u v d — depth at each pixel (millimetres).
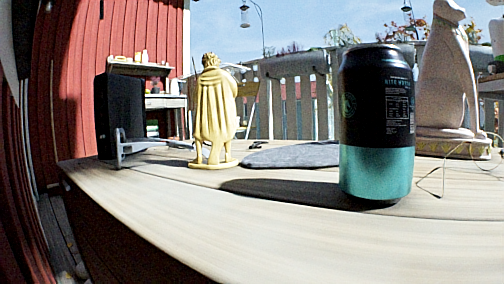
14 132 344
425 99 269
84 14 1657
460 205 103
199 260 89
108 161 372
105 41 1957
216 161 271
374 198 124
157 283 130
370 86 116
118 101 407
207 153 350
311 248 94
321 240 100
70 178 250
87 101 1889
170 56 2750
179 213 141
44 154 1499
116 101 417
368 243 90
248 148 452
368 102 118
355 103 125
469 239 68
